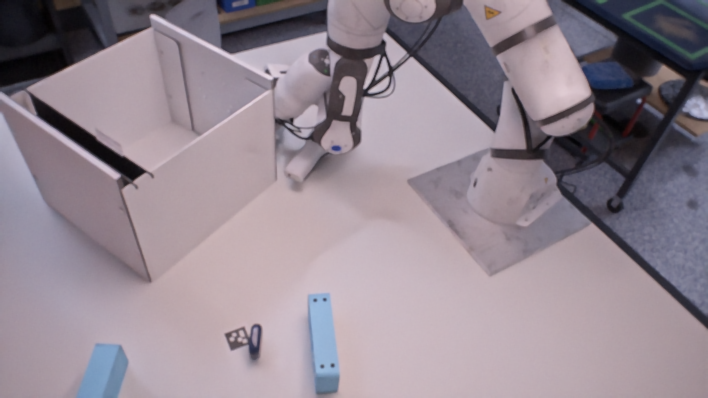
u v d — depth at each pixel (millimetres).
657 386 1006
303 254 1139
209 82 1197
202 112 1285
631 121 2740
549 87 929
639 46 2155
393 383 969
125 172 956
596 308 1110
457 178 1309
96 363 876
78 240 1114
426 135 1424
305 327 1027
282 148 1346
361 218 1217
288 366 973
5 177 1210
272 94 1089
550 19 893
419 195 1271
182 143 1324
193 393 927
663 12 2125
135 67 1204
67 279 1052
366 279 1111
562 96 923
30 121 933
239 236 1156
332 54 1003
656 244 2457
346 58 987
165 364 956
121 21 2915
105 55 1125
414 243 1183
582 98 925
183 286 1064
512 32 886
